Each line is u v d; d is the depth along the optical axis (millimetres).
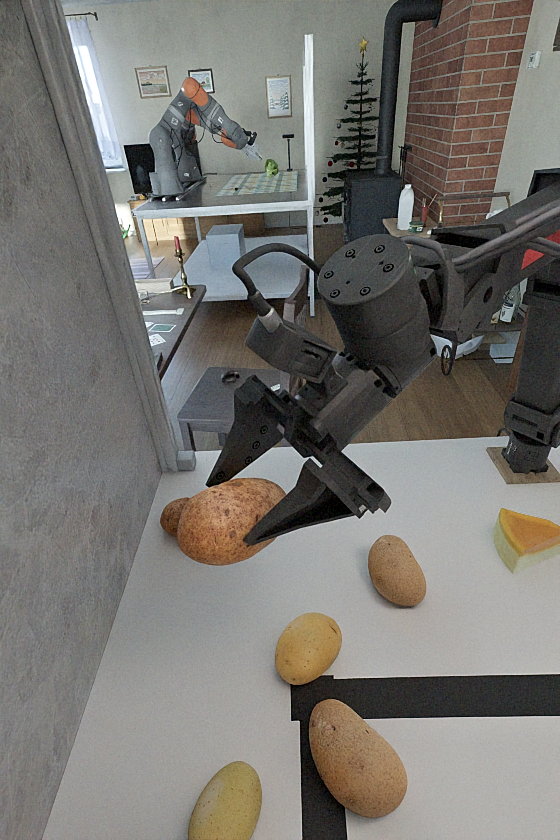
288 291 3491
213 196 3503
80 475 505
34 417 422
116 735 469
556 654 507
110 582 569
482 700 473
